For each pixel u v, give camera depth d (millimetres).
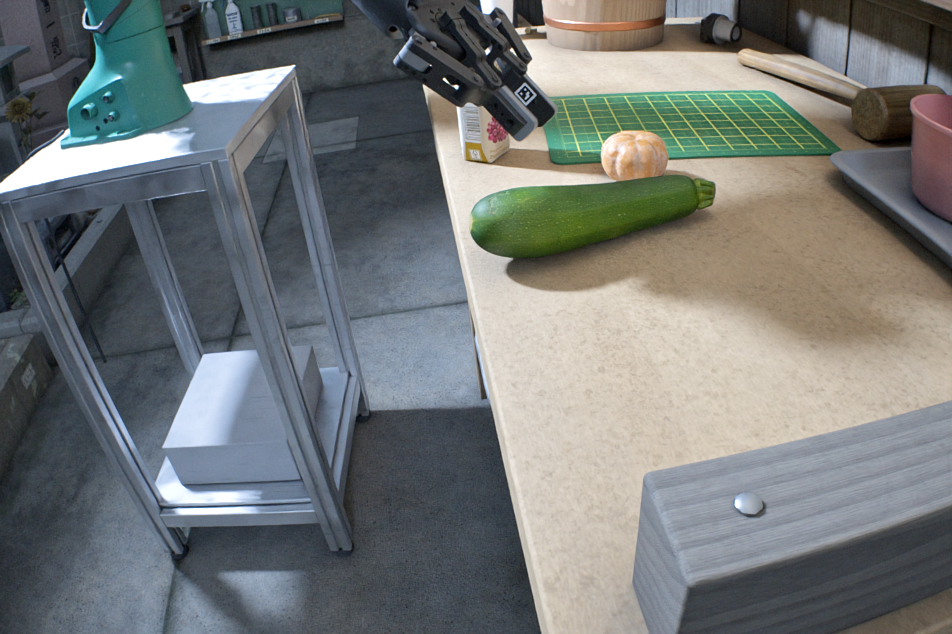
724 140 666
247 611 1140
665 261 482
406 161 2864
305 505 1172
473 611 1126
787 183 580
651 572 235
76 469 1458
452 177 636
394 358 1738
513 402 372
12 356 1596
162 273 1299
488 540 1252
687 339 406
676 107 761
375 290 2018
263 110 939
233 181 811
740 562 197
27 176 820
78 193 802
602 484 319
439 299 1950
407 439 1492
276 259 2234
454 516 1306
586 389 376
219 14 3633
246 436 1166
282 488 1193
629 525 298
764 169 608
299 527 1302
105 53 842
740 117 724
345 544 1214
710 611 204
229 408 1232
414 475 1402
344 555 1234
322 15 3708
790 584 204
